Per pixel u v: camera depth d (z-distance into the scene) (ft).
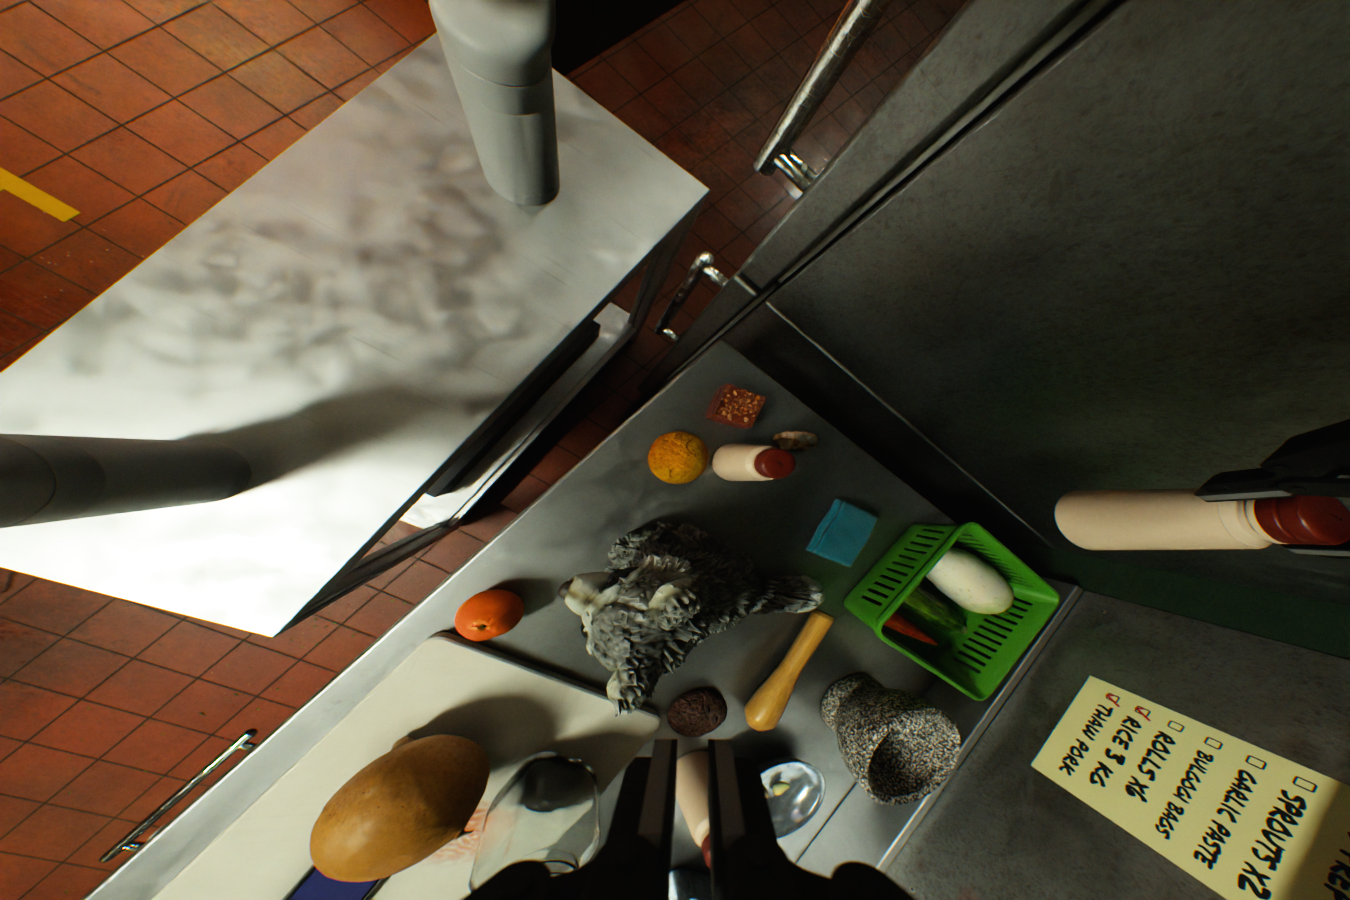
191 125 3.060
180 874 1.041
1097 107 0.589
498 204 1.627
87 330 1.283
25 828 2.990
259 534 1.447
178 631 3.199
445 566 3.767
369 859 0.878
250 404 1.419
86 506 0.974
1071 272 0.812
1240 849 1.076
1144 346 0.868
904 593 1.469
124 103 2.942
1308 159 0.530
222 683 3.302
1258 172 0.563
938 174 0.780
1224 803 1.147
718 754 0.347
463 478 3.342
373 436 1.538
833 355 1.531
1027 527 1.980
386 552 2.344
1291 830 1.048
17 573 2.905
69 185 2.878
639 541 1.303
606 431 4.164
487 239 1.622
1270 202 0.582
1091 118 0.602
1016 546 2.220
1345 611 1.271
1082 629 1.706
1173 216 0.652
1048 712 1.570
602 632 0.811
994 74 0.620
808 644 1.562
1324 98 0.483
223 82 3.102
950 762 1.489
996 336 1.051
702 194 1.891
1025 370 1.101
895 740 1.635
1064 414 1.171
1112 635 1.621
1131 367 0.928
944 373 1.288
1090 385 1.032
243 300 1.397
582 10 3.411
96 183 2.920
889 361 1.382
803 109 0.897
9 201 2.794
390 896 1.193
